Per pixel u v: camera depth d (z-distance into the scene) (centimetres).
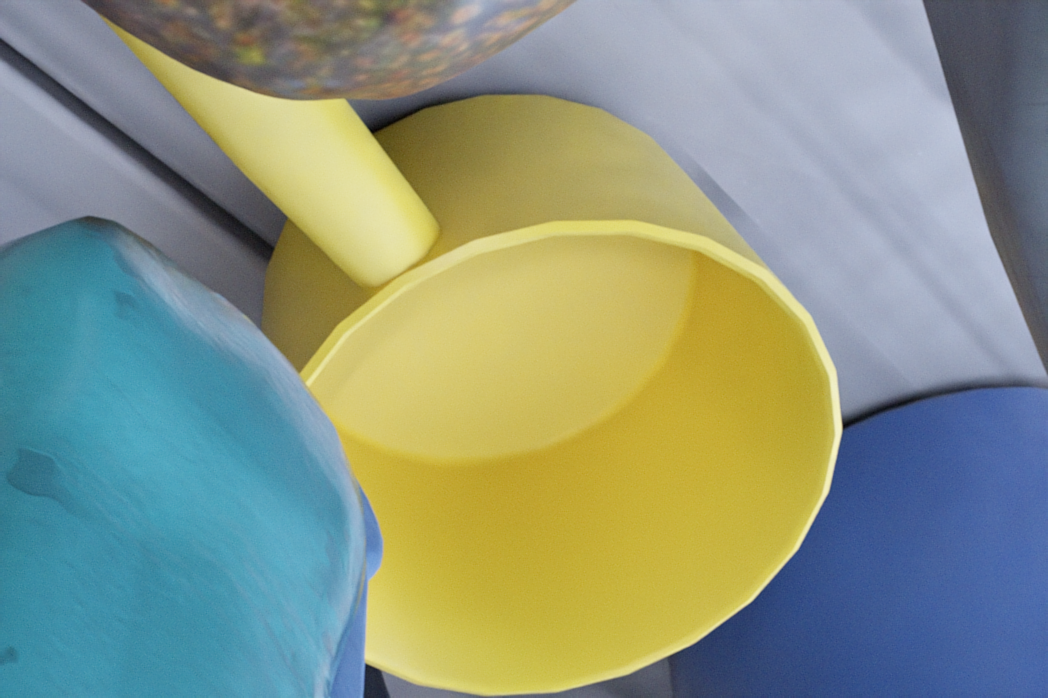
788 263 43.6
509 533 40.1
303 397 7.2
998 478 46.0
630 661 38.3
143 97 36.2
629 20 38.0
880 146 41.9
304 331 35.3
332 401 40.0
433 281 39.4
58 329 6.5
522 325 40.2
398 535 39.4
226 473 6.5
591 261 39.8
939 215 43.8
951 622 44.1
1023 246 10.7
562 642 38.7
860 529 45.8
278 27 23.5
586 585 39.3
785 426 37.9
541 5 24.4
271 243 39.4
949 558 44.9
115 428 6.4
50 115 35.9
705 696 47.1
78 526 6.1
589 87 38.8
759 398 38.5
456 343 40.1
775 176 41.7
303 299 35.9
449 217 34.9
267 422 6.9
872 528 45.8
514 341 40.3
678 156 40.6
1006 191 10.4
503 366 40.5
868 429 47.1
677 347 40.5
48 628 5.7
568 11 37.4
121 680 5.8
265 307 37.8
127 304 6.7
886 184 42.8
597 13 37.6
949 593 44.5
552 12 25.0
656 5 37.9
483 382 40.6
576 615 39.0
